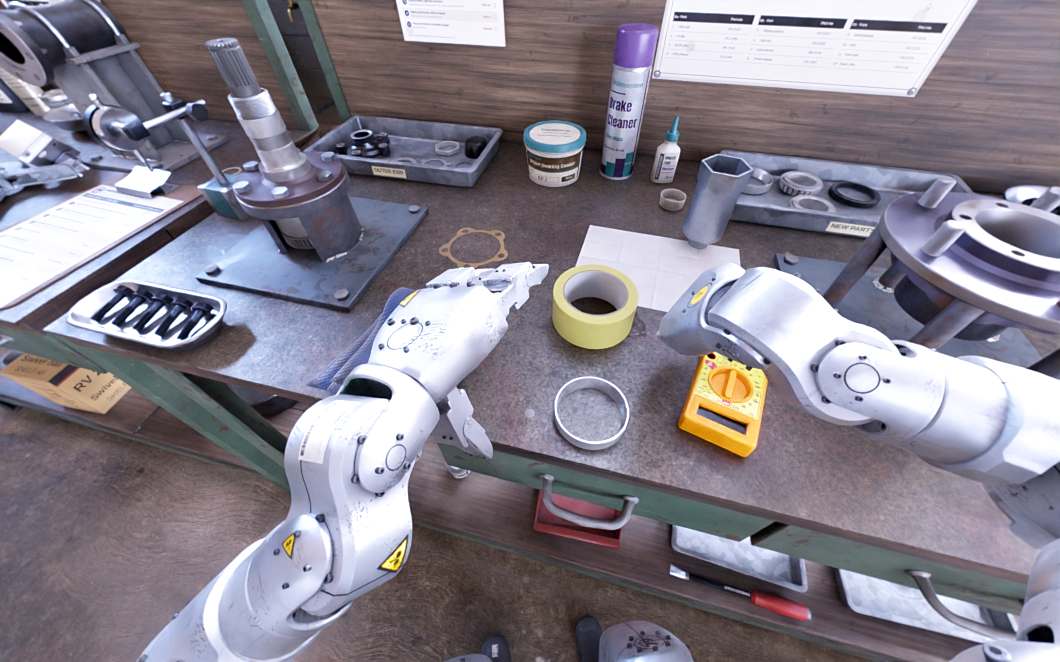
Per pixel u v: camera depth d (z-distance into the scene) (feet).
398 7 2.369
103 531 3.704
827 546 1.451
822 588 2.936
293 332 1.615
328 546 0.586
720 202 1.718
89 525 3.740
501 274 0.968
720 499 1.167
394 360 0.750
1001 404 0.630
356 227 1.959
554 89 2.507
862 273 1.463
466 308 0.817
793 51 2.070
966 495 1.162
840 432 1.300
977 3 1.789
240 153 2.751
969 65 1.944
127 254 2.019
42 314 1.754
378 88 2.796
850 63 2.048
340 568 0.578
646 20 2.134
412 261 1.924
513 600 3.321
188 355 1.537
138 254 2.065
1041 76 1.909
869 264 1.430
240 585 0.640
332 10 2.496
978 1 1.783
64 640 3.161
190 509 3.832
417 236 2.066
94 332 1.622
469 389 1.423
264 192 1.627
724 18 2.043
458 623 3.218
